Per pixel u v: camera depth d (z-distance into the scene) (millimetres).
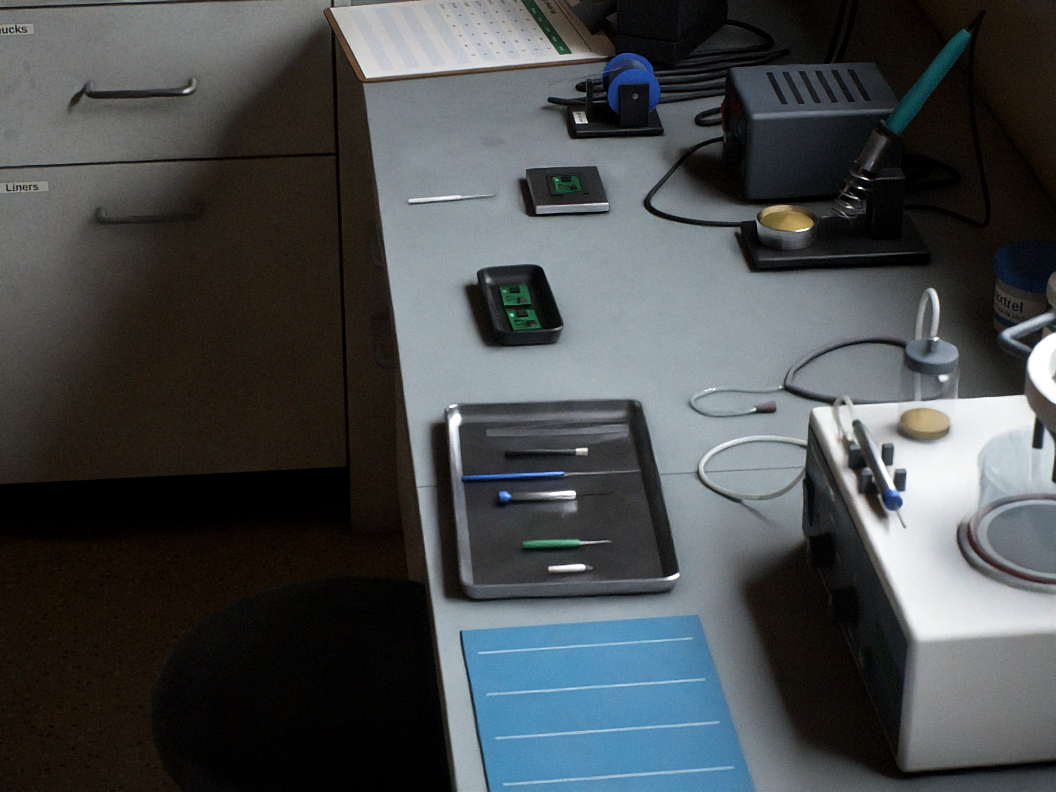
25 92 3024
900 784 1663
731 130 2488
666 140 2583
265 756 2129
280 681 2211
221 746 2143
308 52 3038
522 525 1935
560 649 1794
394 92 2692
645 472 2002
